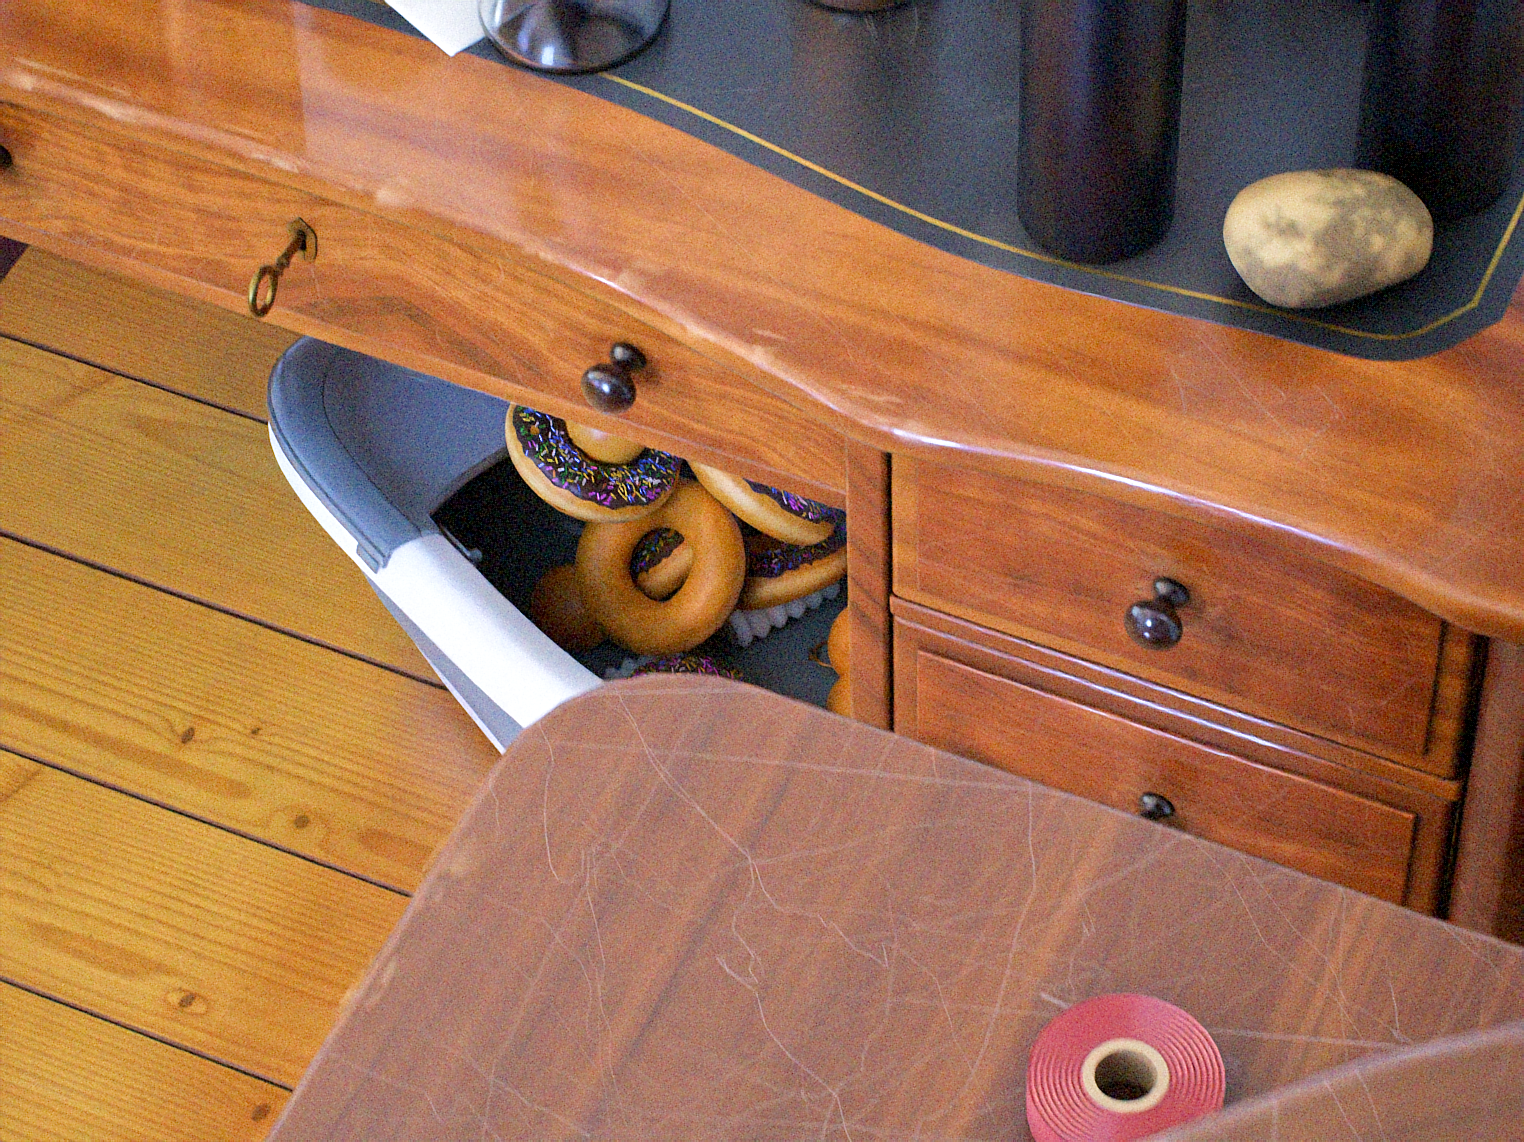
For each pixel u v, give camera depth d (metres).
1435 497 1.793
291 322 2.062
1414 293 1.863
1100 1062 1.265
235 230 2.029
